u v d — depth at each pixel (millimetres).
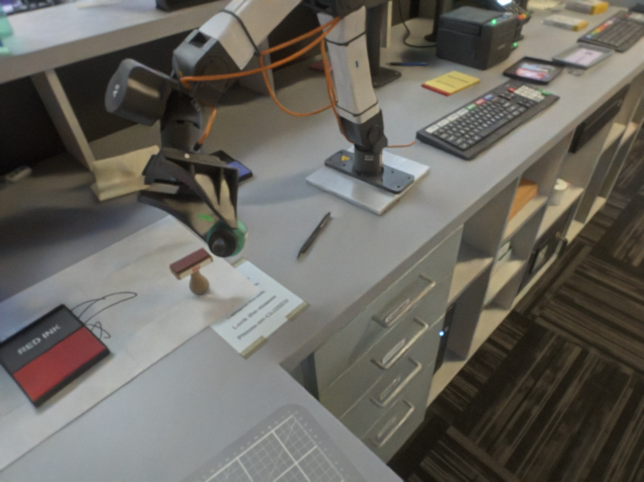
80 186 983
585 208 2089
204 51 568
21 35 907
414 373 1001
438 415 1532
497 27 1303
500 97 1191
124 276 761
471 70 1393
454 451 1439
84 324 675
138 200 591
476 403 1559
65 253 815
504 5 1416
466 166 978
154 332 668
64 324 683
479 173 955
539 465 1396
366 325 773
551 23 1683
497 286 1490
